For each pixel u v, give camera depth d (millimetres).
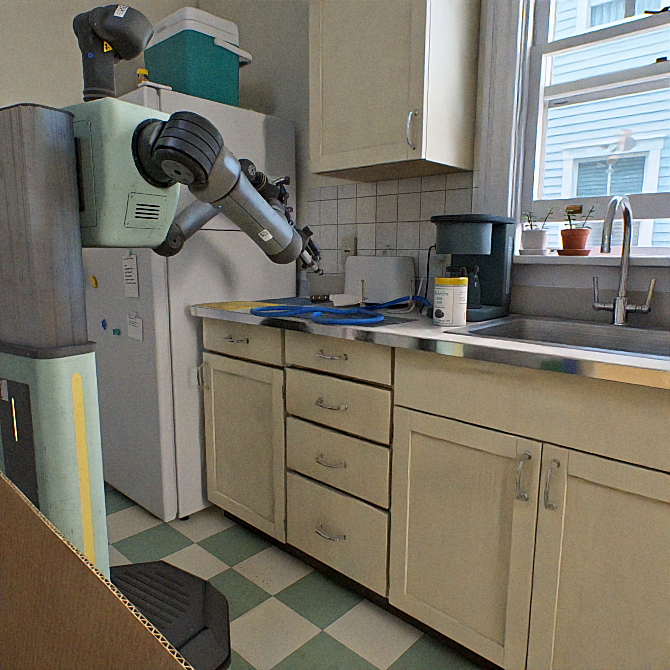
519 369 1173
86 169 1001
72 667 332
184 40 1989
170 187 1089
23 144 901
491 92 1746
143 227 1067
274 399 1778
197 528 2123
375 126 1723
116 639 296
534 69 1706
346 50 1770
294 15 2339
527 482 1190
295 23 2341
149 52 2164
